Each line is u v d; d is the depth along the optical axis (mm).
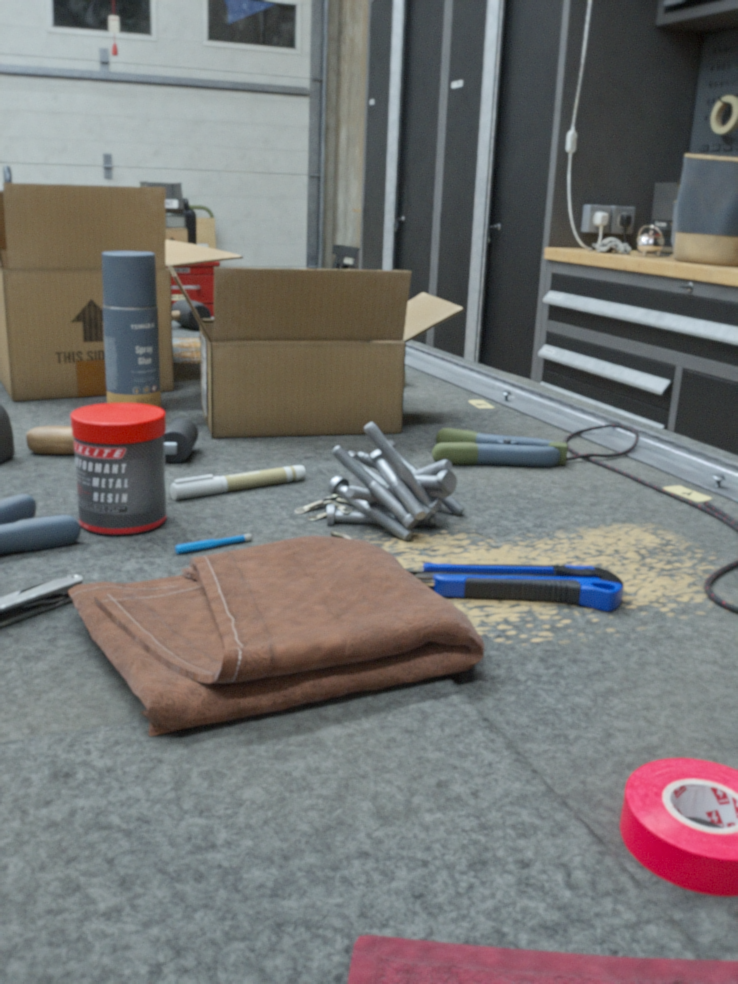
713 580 697
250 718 478
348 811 409
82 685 513
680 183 2506
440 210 3502
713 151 2842
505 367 3156
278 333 1019
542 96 2804
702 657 575
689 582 692
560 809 415
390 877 368
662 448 1039
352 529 774
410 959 323
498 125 3059
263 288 990
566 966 322
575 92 2724
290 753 450
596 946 337
